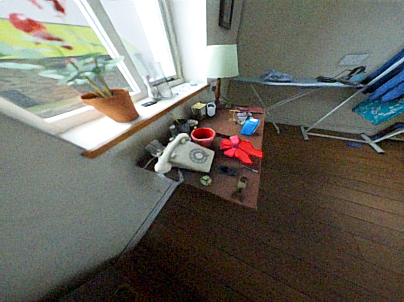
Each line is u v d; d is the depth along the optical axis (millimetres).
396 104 914
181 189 999
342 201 869
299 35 965
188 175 396
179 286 511
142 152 480
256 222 786
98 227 411
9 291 251
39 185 234
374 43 869
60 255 324
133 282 442
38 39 175
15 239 231
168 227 785
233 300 545
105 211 414
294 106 1497
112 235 496
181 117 679
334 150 1293
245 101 1688
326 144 1378
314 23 887
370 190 925
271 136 1548
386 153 1227
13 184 204
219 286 579
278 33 996
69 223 315
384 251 652
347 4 774
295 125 1726
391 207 824
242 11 961
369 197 884
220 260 651
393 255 638
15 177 203
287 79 966
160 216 840
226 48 498
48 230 277
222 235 739
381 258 631
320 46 976
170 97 608
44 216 260
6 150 185
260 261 641
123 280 434
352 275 589
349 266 613
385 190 921
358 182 983
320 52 1006
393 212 800
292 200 890
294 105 1486
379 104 1032
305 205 858
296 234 727
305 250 668
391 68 808
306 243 692
